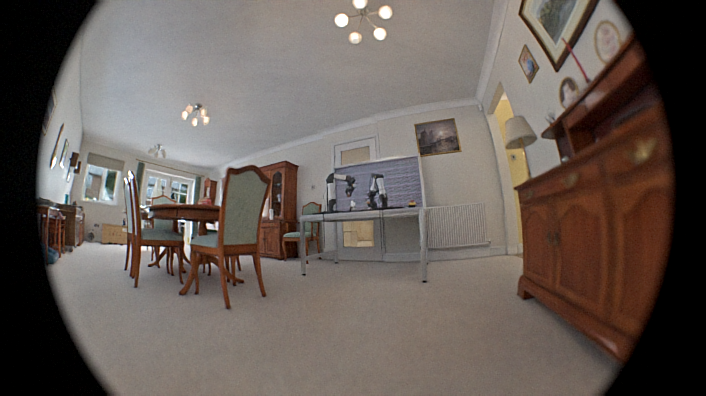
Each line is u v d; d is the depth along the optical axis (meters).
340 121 3.504
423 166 2.919
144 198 3.584
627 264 0.211
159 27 0.983
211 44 1.460
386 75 2.333
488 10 1.192
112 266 1.150
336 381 0.506
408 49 1.875
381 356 0.656
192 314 0.839
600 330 0.240
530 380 0.305
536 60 0.982
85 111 1.327
